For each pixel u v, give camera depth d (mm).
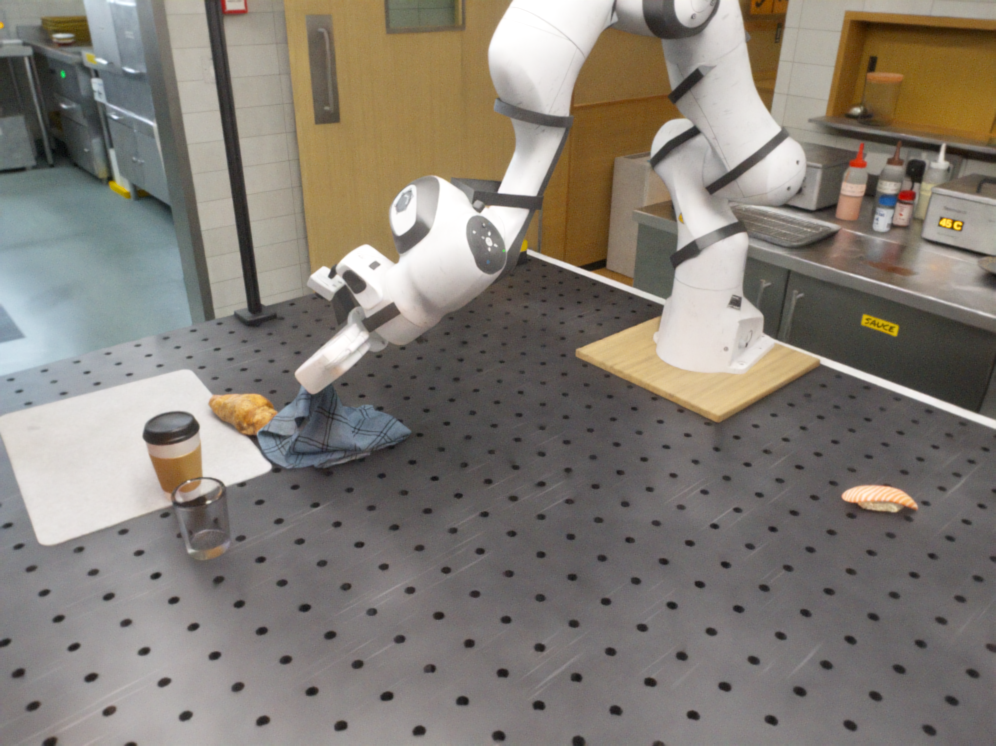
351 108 2862
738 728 732
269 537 958
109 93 4973
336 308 1016
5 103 6290
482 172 3356
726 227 1255
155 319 3624
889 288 1788
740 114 1130
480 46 3125
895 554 954
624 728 730
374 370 1350
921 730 734
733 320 1310
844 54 2456
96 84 5192
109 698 748
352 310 1020
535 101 958
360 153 2950
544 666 792
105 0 4484
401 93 2972
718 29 1050
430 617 848
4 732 713
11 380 1302
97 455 1102
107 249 4457
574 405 1257
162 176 4620
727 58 1078
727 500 1043
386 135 2994
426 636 824
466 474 1083
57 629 822
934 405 1287
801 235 2048
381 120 2958
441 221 934
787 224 2137
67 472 1065
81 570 901
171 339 1441
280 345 1428
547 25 920
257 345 1427
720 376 1325
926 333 1785
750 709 751
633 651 812
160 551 932
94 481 1048
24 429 1158
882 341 1868
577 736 723
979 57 2276
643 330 1484
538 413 1233
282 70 2827
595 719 738
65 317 3624
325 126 2822
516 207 1025
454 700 754
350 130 2890
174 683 765
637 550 951
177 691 756
